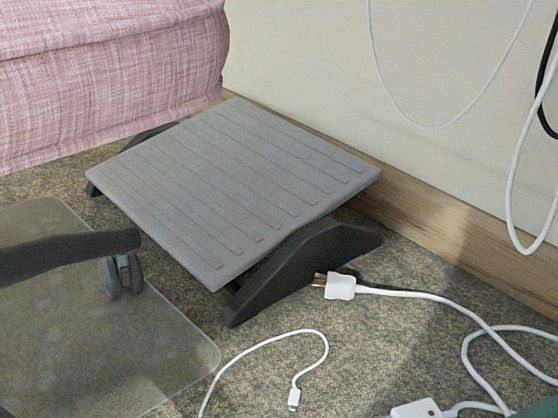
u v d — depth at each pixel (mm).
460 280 719
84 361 557
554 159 608
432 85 694
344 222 689
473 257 721
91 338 585
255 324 624
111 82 210
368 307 662
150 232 674
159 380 545
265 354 586
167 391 534
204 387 542
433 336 626
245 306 611
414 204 765
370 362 587
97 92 206
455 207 721
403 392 554
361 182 714
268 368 570
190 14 226
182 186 735
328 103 837
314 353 593
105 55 204
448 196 727
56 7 192
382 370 578
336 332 622
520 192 652
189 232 665
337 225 667
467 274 731
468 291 700
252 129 830
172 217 690
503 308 676
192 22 233
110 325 604
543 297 662
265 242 641
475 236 708
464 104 669
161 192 728
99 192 828
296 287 667
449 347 613
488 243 697
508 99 625
